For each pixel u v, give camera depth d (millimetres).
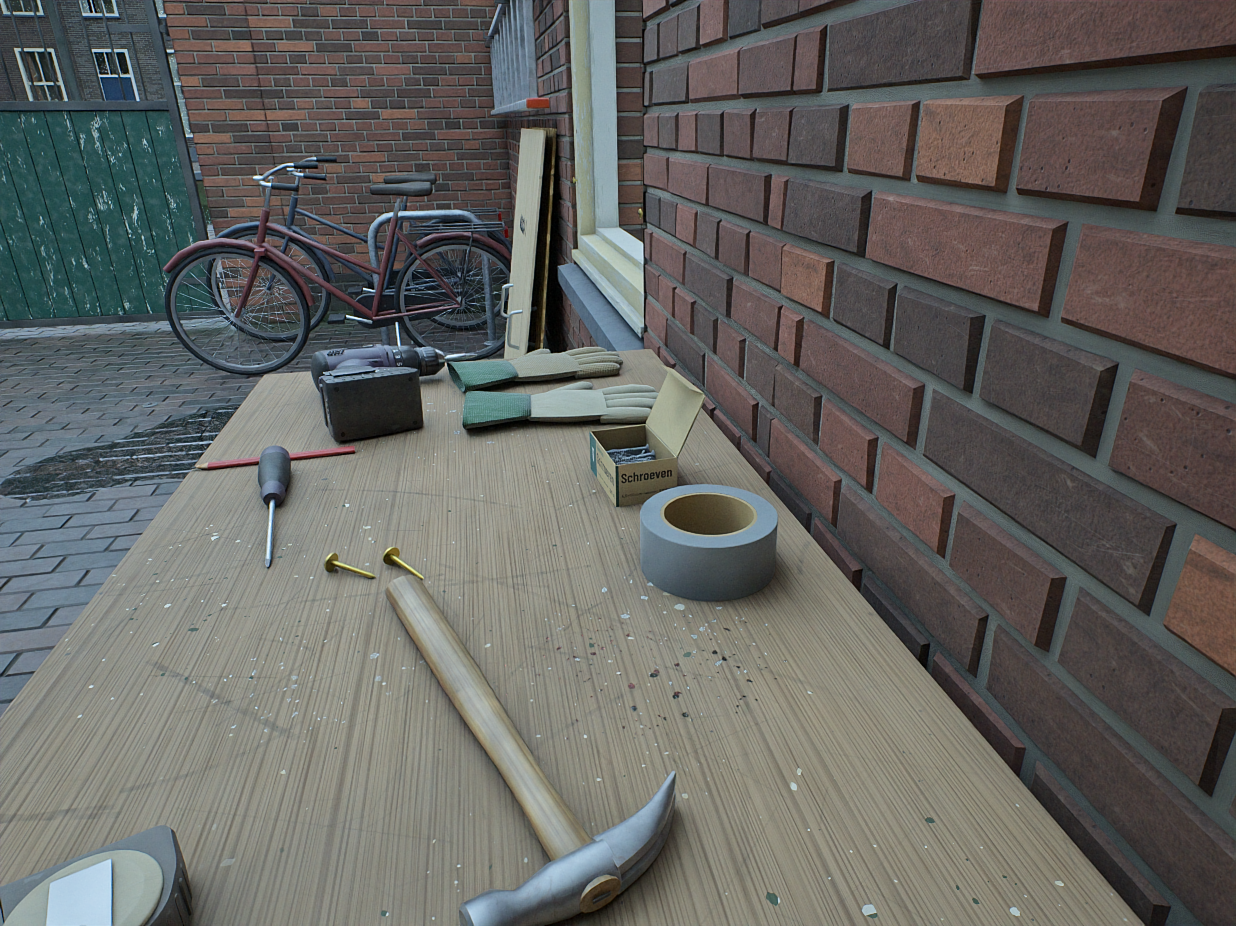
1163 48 351
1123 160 376
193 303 5242
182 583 671
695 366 1162
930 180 538
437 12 4825
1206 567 353
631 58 2214
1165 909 400
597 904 382
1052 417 439
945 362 535
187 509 800
